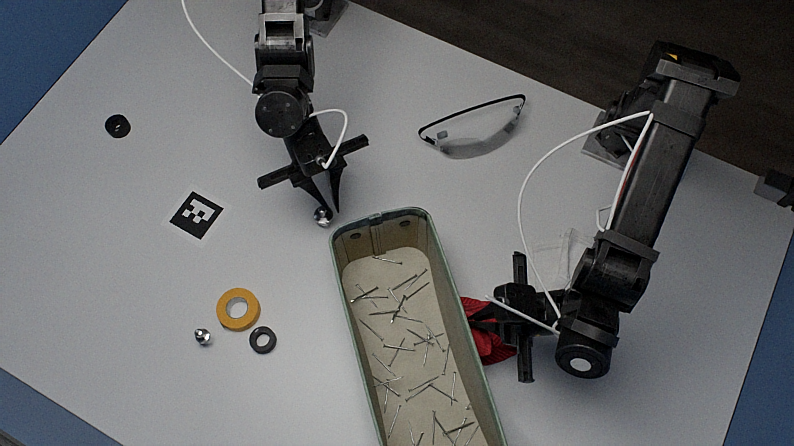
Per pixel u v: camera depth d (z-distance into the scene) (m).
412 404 0.978
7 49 1.090
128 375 1.002
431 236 0.972
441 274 0.968
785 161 2.002
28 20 1.101
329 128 1.170
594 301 0.768
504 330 0.848
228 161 1.147
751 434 0.885
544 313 0.819
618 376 0.993
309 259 1.073
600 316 0.754
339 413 0.976
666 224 1.090
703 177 1.123
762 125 2.052
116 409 0.983
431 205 1.109
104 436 0.949
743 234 1.081
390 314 1.033
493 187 1.120
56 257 1.080
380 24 1.260
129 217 1.107
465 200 1.111
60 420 0.873
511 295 0.781
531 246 1.077
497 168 1.135
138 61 1.233
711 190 1.113
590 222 1.093
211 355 1.013
